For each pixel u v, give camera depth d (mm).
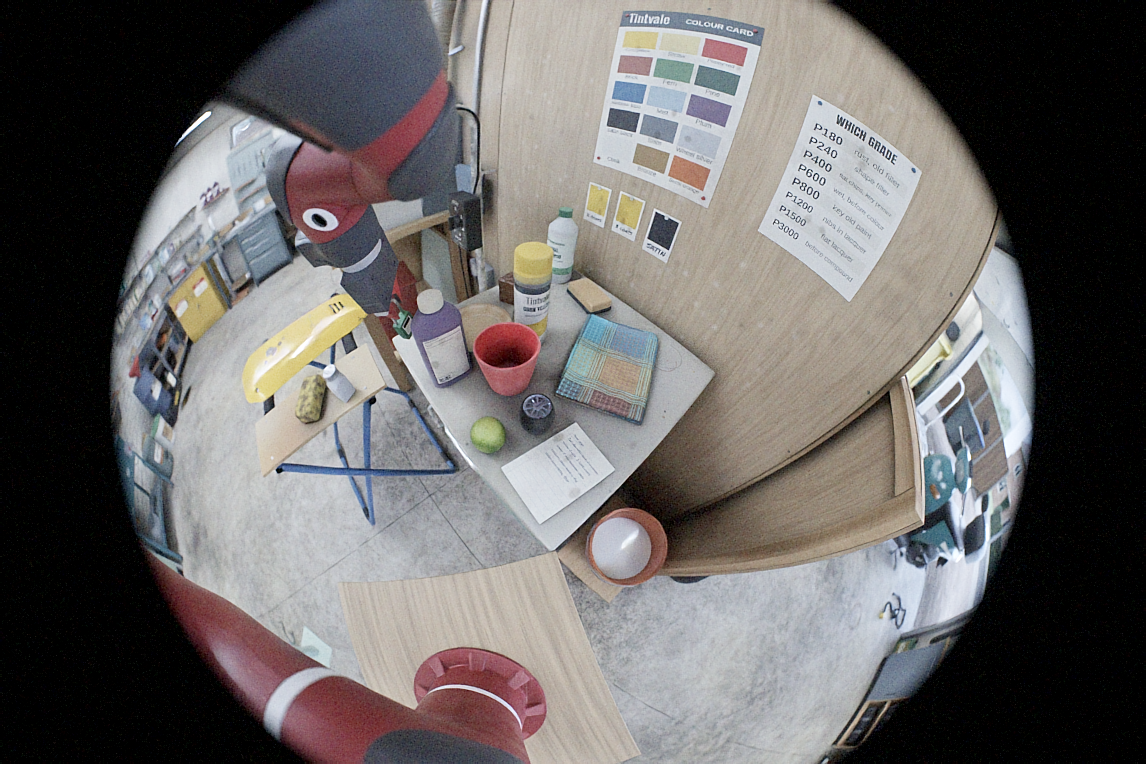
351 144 68
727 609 969
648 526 806
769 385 530
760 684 655
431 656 254
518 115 563
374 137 72
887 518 166
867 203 200
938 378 1825
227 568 476
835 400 411
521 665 278
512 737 111
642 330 618
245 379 495
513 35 349
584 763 151
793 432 526
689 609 979
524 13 271
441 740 52
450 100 94
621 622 938
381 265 306
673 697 684
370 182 122
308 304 1785
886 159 123
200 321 1215
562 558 852
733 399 626
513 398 499
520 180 727
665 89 312
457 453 1312
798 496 460
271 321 1615
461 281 1278
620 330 617
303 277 2017
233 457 902
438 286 1579
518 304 488
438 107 90
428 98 77
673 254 547
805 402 473
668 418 517
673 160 413
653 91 329
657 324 689
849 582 962
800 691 533
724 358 591
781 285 408
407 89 59
